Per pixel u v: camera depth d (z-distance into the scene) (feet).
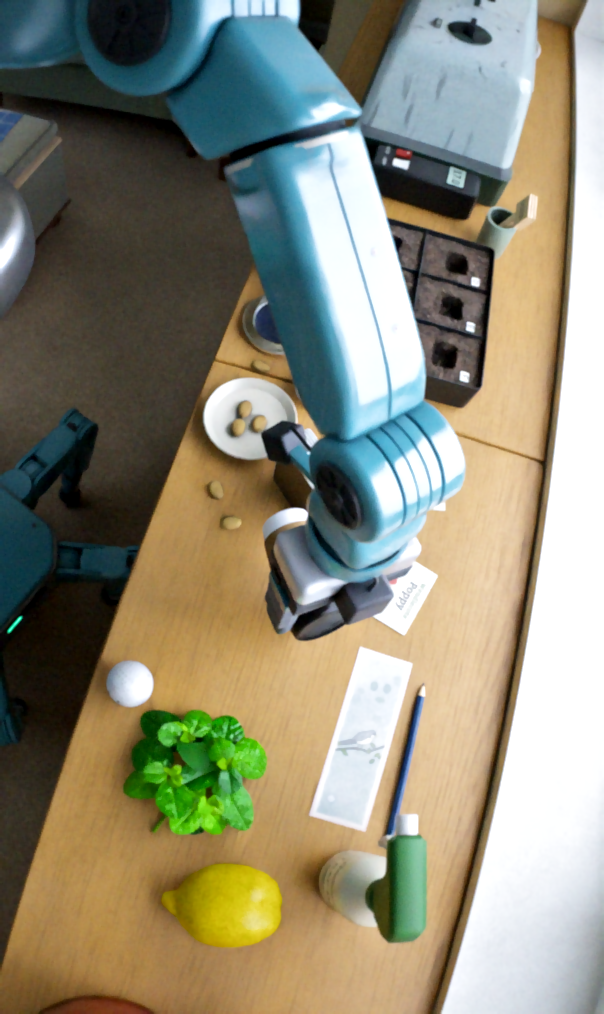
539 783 2.216
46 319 5.711
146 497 5.235
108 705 2.218
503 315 3.005
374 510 1.299
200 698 2.264
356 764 2.241
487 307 2.811
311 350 1.243
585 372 2.866
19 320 5.679
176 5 0.968
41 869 1.996
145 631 2.323
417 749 2.283
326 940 2.019
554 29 4.142
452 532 2.588
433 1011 1.962
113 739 2.180
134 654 2.290
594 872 2.116
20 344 5.594
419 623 2.446
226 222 6.320
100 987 1.876
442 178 3.028
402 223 2.917
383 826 2.176
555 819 2.175
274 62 1.029
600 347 2.931
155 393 5.566
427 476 1.332
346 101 1.111
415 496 1.332
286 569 1.693
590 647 2.415
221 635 2.349
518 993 1.939
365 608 1.679
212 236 6.237
